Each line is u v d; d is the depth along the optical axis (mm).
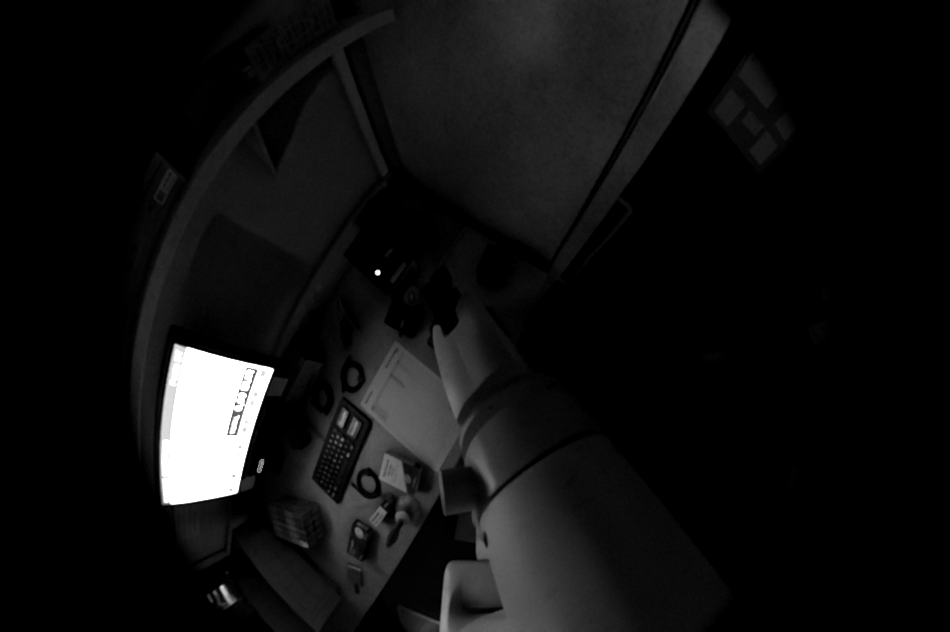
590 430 74
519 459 70
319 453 509
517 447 74
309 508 426
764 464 696
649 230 1765
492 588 264
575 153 326
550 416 80
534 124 323
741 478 904
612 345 1524
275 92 114
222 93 94
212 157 86
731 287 876
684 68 110
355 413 534
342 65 278
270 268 393
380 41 266
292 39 107
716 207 1055
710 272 1111
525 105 299
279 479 472
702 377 1243
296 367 483
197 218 171
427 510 488
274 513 368
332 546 434
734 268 871
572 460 62
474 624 59
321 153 387
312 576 336
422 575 1099
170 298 149
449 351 131
